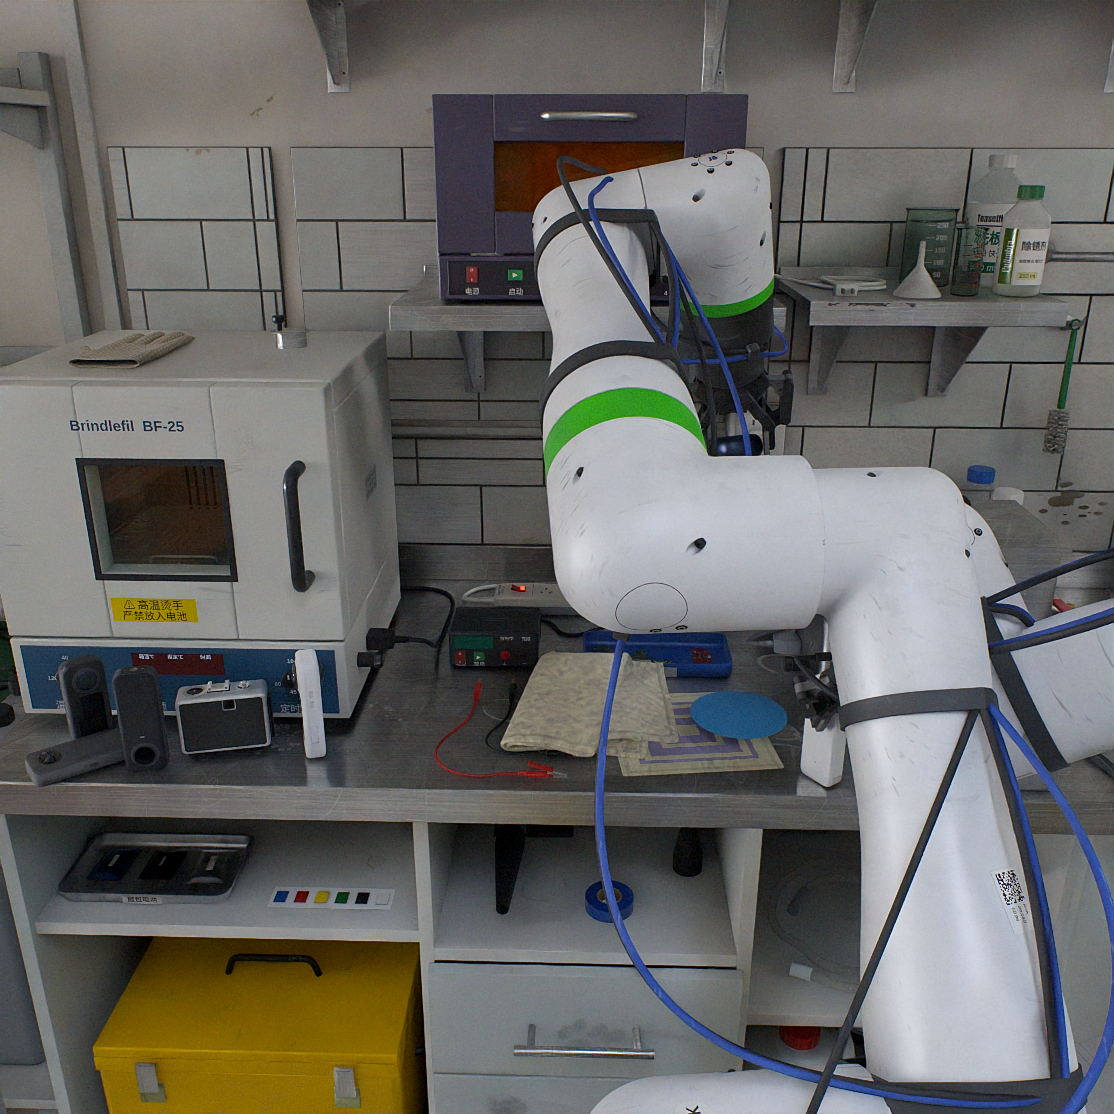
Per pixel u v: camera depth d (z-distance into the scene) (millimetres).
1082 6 1414
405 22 1446
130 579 1217
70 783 1173
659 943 1294
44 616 1240
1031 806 1144
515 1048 1262
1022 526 1280
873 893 676
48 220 1520
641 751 1228
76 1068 1417
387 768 1202
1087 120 1464
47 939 1336
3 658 1660
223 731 1209
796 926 1469
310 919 1307
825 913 1494
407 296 1359
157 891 1353
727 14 1314
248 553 1203
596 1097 1340
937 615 691
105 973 1500
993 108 1462
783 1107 609
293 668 1187
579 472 735
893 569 704
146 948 1641
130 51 1469
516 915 1341
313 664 1176
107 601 1231
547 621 1565
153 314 1592
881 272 1533
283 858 1420
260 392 1135
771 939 1445
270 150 1507
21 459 1170
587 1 1430
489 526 1699
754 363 1127
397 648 1491
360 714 1316
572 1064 1321
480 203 1243
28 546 1208
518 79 1467
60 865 1367
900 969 643
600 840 700
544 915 1341
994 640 769
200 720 1198
